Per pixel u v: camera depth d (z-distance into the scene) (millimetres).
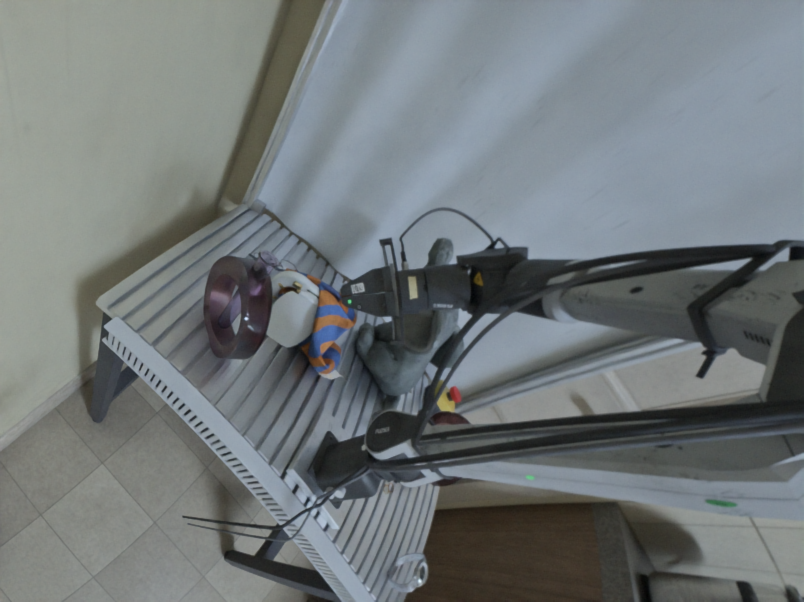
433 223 222
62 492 996
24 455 1049
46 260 473
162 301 436
